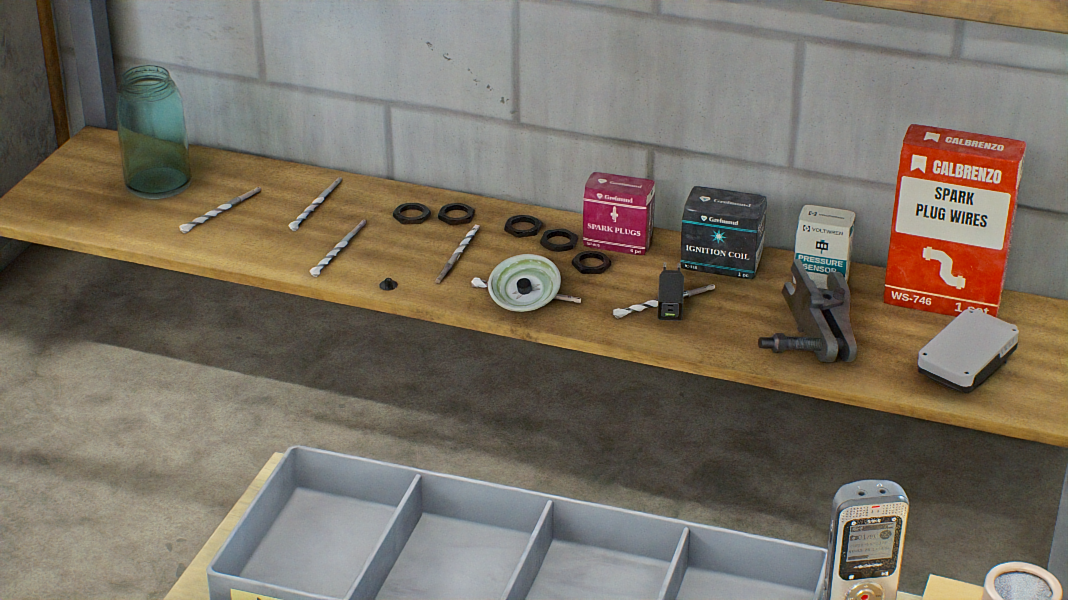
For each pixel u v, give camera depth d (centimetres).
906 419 266.1
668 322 252.1
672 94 270.4
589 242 267.1
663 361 246.0
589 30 269.5
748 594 107.5
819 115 264.6
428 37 278.9
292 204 277.3
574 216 274.7
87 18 287.2
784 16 258.8
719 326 251.3
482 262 264.3
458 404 268.6
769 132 268.5
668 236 270.2
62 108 305.5
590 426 264.4
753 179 273.2
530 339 251.2
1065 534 203.9
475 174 288.5
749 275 260.5
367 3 279.4
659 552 109.3
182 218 273.9
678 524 107.9
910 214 247.7
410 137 289.0
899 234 249.7
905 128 261.3
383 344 280.9
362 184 282.2
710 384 272.8
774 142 269.0
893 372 242.8
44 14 295.6
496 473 255.7
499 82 278.8
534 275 257.2
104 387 271.7
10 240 277.5
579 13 268.7
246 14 287.2
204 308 288.7
